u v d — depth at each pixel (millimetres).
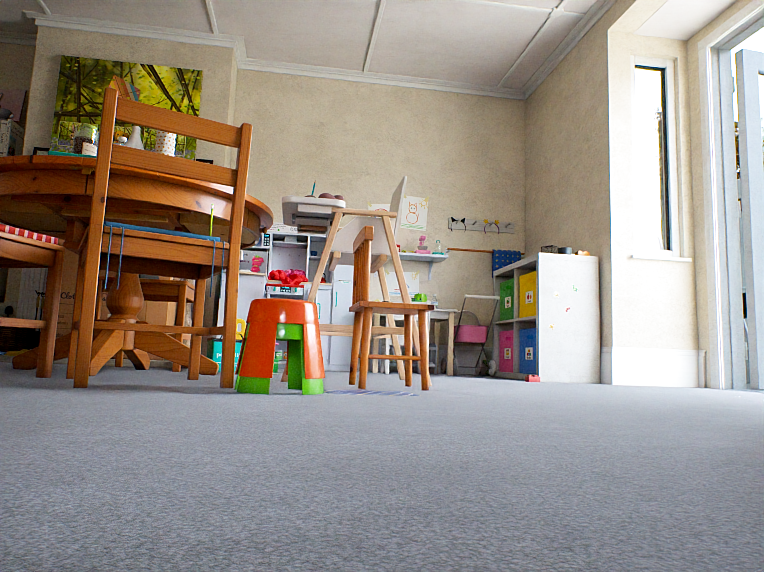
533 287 3437
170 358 2441
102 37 3917
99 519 356
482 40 3939
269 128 4327
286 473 513
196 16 3782
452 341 3844
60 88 3785
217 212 2201
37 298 3423
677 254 3375
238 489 447
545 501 445
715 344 3129
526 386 2539
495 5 3520
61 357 2374
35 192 1951
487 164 4570
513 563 306
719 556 330
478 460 616
